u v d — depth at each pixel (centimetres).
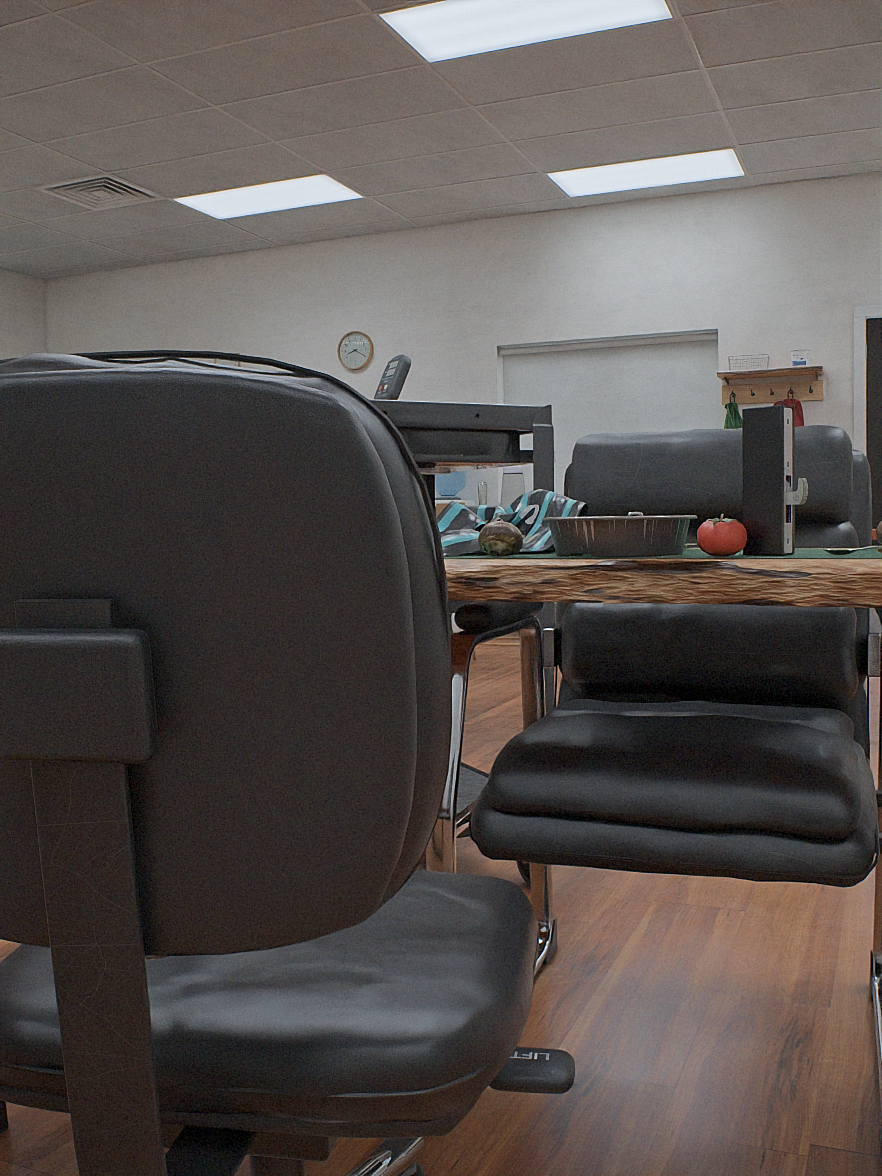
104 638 58.4
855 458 183.7
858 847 131.7
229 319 887.3
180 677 62.1
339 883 64.2
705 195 733.9
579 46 503.1
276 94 554.2
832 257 704.9
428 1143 141.2
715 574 122.6
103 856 62.4
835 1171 132.3
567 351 787.5
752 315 727.3
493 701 494.7
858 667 179.0
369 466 59.8
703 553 144.3
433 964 87.6
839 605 116.7
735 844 136.1
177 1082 76.5
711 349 747.6
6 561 61.9
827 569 117.1
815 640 173.8
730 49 506.6
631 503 187.7
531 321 787.8
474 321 804.9
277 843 63.6
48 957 90.1
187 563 60.5
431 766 66.6
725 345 735.5
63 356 62.7
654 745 146.4
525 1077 93.3
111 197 721.5
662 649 181.7
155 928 64.7
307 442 58.9
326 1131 77.2
